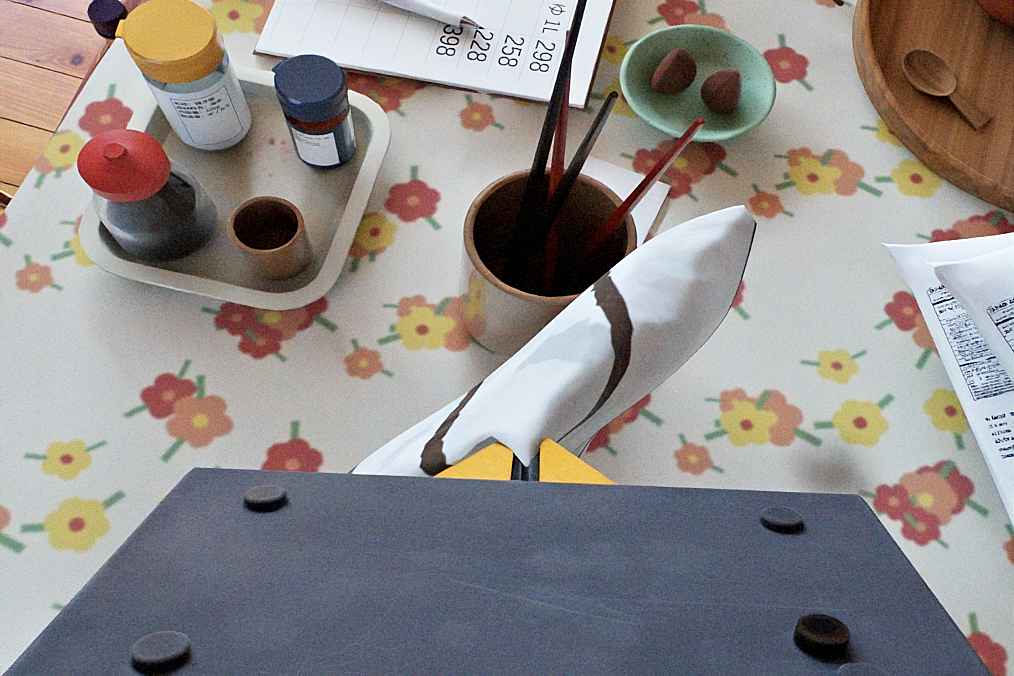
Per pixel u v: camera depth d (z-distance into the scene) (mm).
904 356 563
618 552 127
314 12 597
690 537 132
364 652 103
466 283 471
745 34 633
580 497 143
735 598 116
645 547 128
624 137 598
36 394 513
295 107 491
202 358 527
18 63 1362
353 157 574
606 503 141
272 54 590
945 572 521
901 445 544
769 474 531
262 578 118
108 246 535
